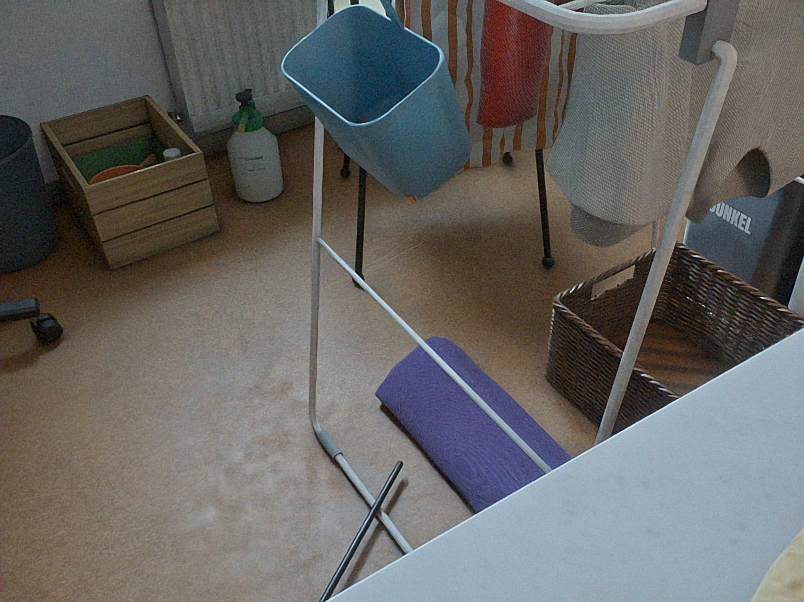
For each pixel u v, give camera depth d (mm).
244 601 1212
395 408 1455
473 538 286
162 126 1989
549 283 1771
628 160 691
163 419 1495
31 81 1893
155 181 1791
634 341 714
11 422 1501
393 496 1349
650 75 667
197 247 1911
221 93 2032
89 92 1979
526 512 293
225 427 1476
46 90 1922
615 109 676
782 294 1656
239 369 1591
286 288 1783
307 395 1532
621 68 664
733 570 274
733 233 1599
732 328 1504
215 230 1950
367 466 1398
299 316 1709
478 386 1457
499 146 1051
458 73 940
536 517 292
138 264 1865
